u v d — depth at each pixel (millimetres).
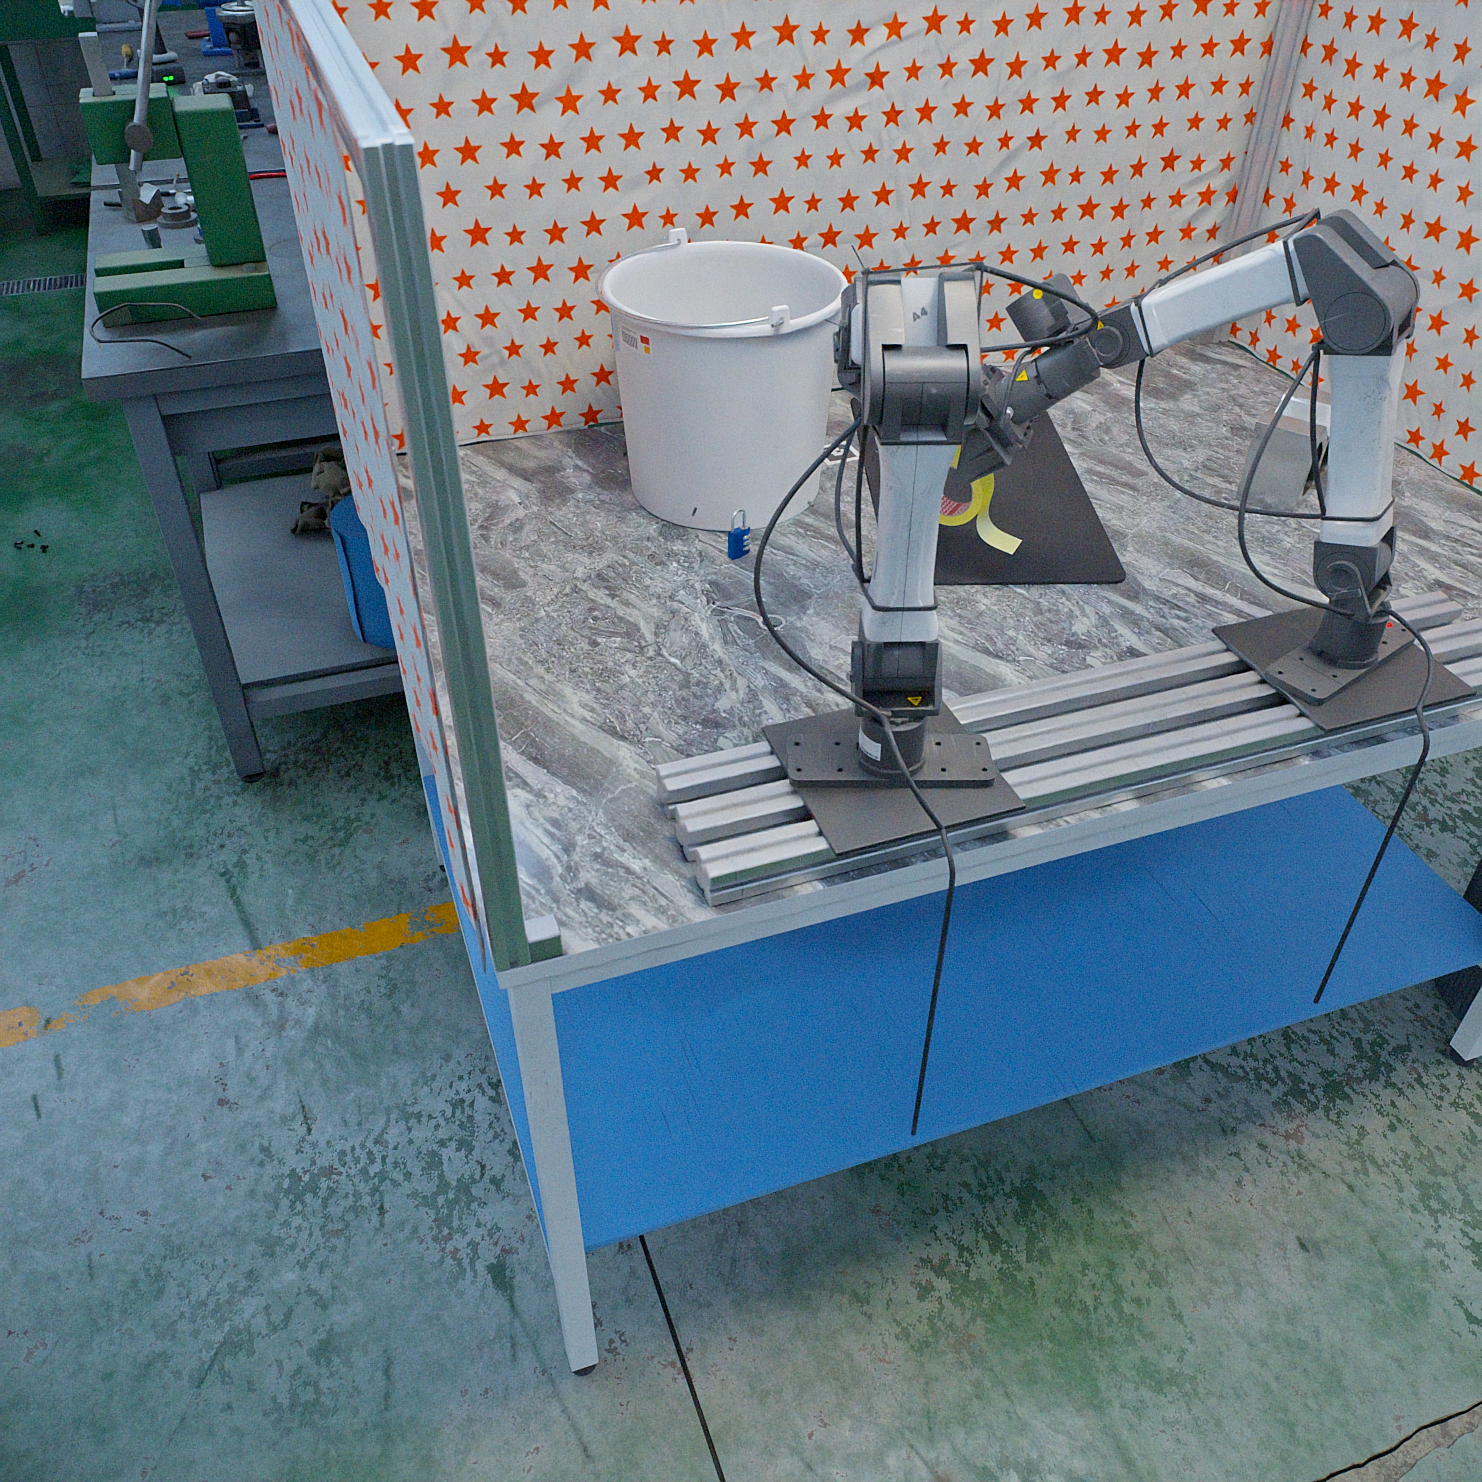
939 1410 1622
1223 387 2097
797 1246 1789
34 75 5156
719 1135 1658
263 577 2728
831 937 1920
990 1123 1944
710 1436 1596
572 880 1227
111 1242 1784
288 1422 1603
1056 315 1426
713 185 1814
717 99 1747
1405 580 1652
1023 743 1327
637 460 1728
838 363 1319
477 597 906
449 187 1699
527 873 1234
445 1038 2055
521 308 1823
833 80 1786
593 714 1423
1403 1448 1596
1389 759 1438
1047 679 1413
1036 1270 1766
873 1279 1753
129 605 2993
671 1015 1805
